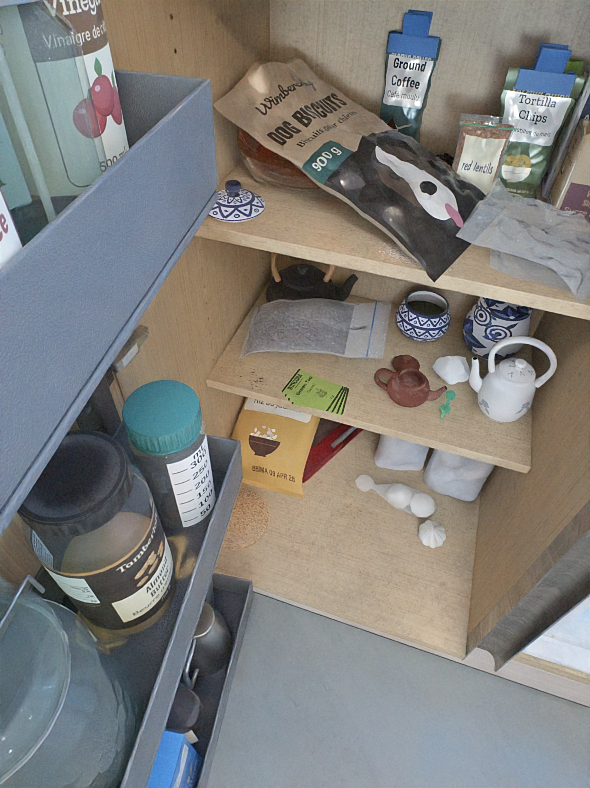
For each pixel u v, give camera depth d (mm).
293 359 926
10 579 455
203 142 270
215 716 682
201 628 640
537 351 934
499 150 656
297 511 1056
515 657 811
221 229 652
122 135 254
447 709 925
